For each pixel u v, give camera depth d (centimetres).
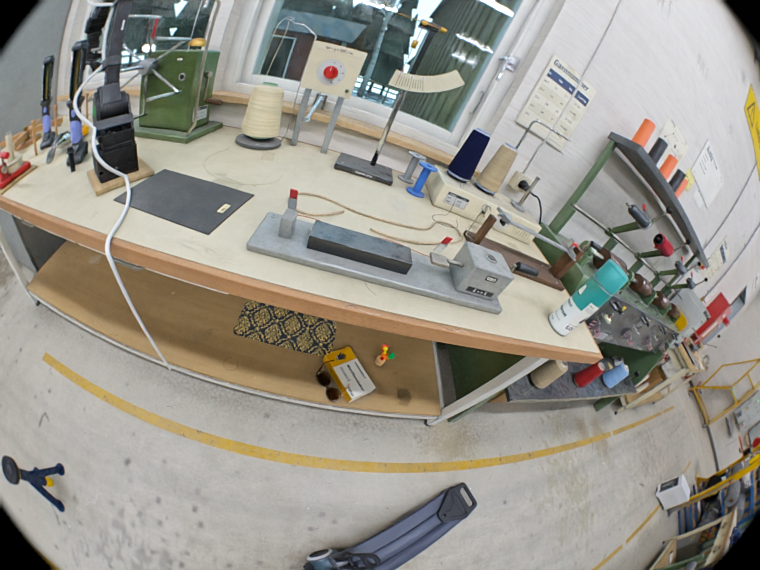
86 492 30.4
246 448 80.6
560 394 103.1
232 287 33.7
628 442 140.0
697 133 54.5
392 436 106.3
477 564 63.2
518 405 141.5
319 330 115.7
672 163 60.5
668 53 34.3
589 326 87.4
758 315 152.6
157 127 53.4
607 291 41.9
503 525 80.9
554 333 51.4
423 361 123.6
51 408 41.8
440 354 152.3
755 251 94.1
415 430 111.9
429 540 66.6
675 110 52.4
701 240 100.1
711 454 150.2
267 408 96.3
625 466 119.4
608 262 41.9
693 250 96.8
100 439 50.7
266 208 46.7
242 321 103.6
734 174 57.4
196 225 36.4
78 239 25.9
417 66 55.8
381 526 73.3
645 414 175.4
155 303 90.2
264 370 92.6
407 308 40.9
